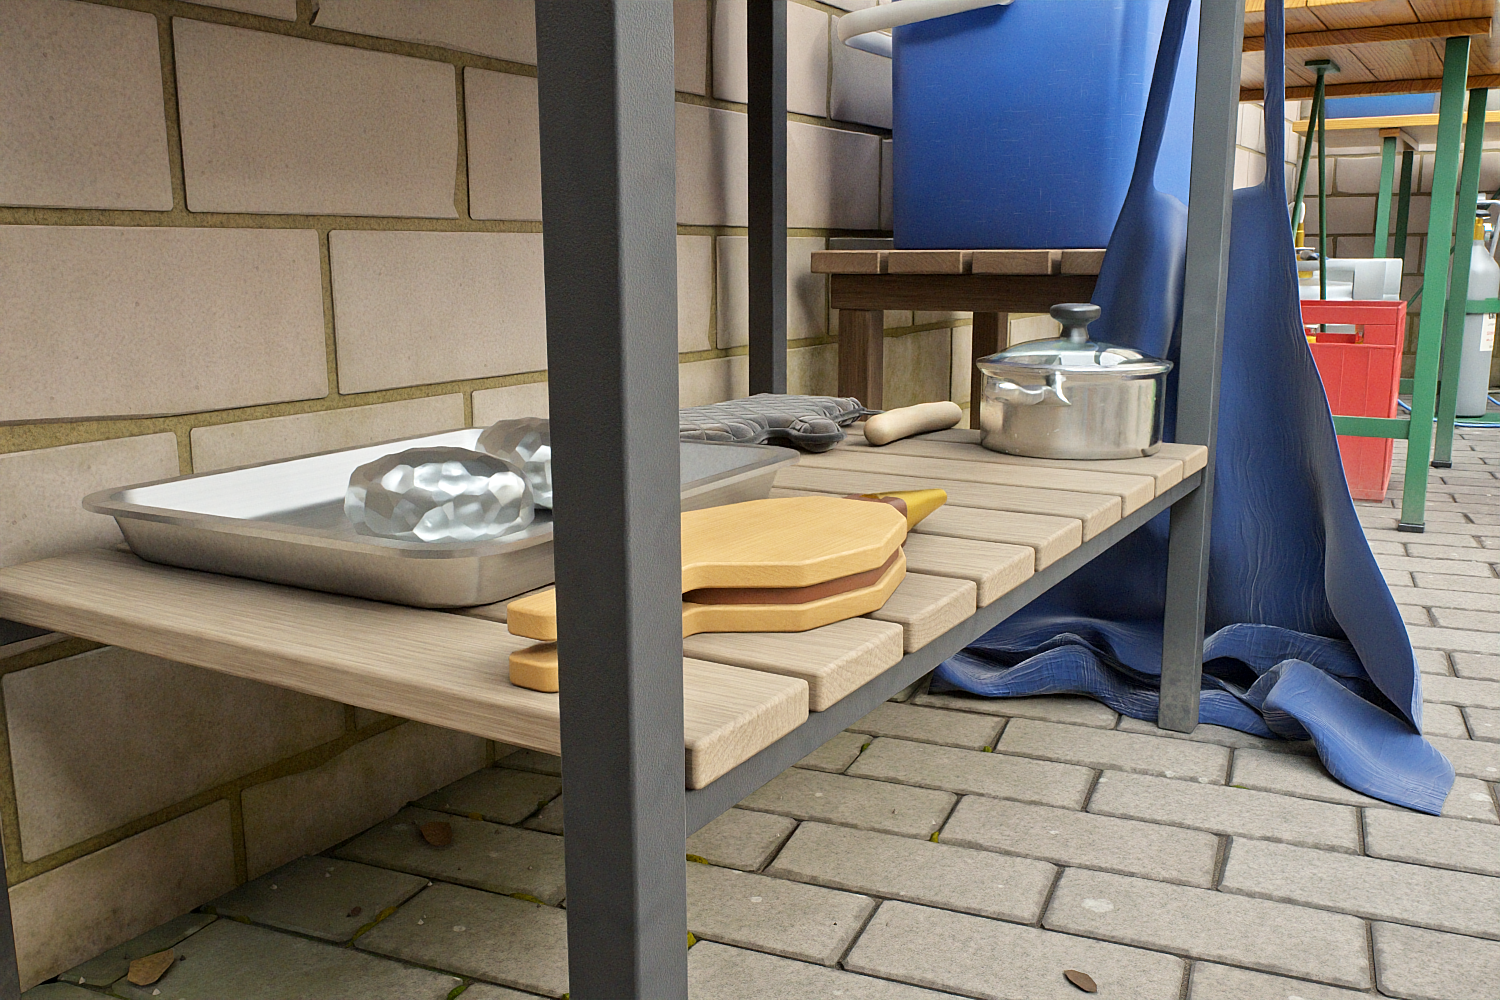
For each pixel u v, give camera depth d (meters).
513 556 0.603
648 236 0.384
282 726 0.904
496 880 0.891
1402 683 1.056
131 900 0.814
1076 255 1.284
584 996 0.432
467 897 0.868
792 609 0.561
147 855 0.821
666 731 0.418
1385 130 3.458
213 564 0.661
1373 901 0.858
